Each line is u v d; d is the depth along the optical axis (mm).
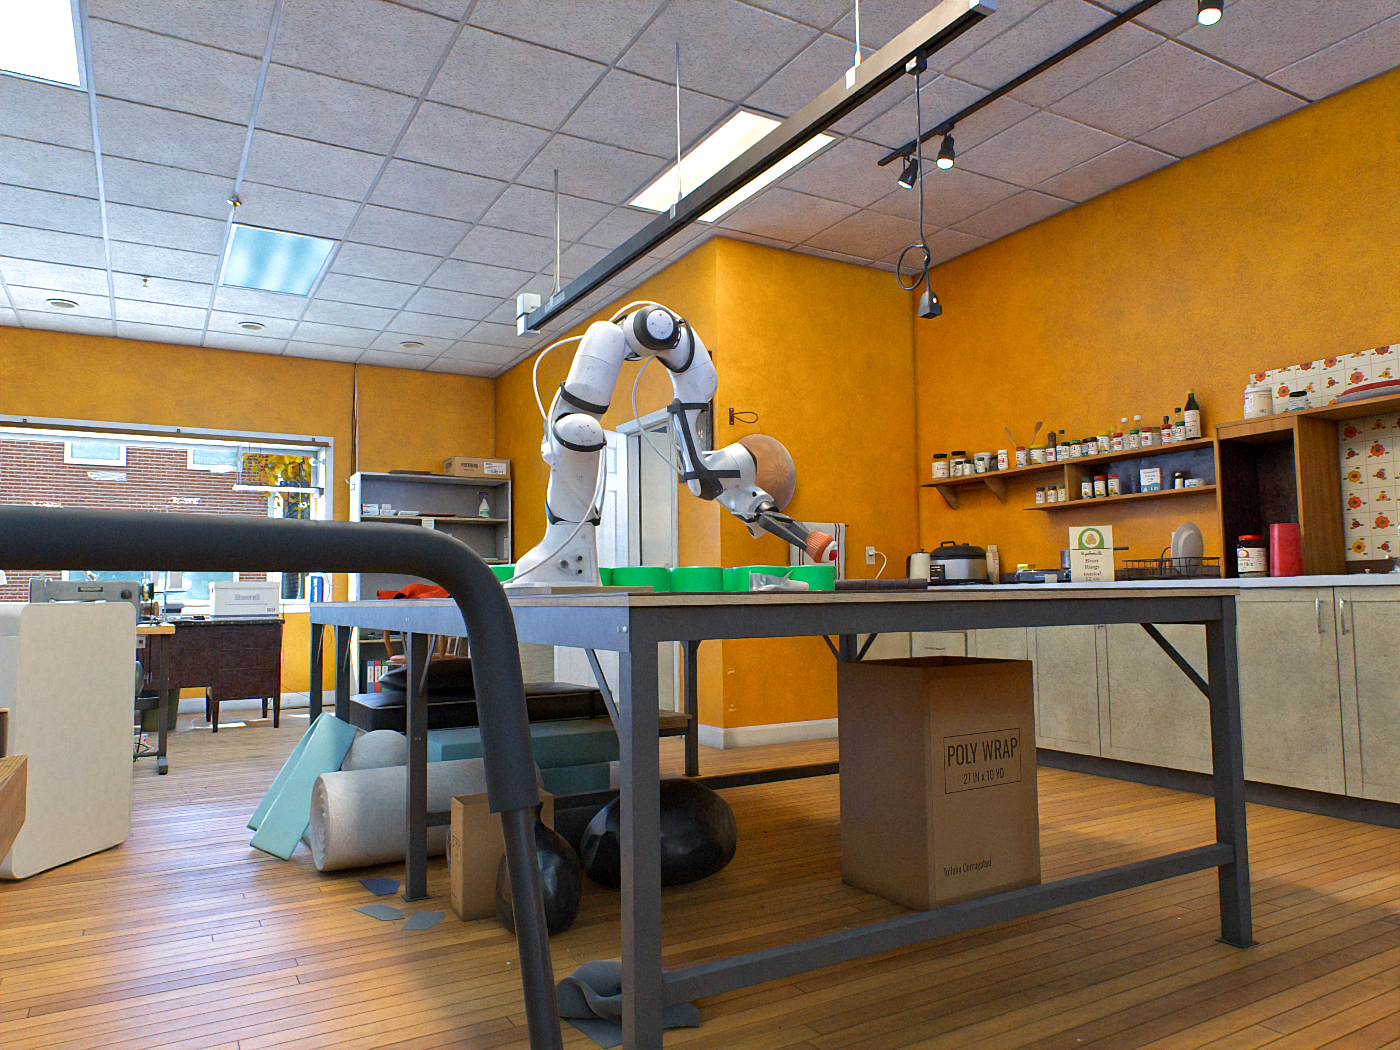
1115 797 4013
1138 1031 1869
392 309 7003
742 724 5525
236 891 2870
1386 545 3930
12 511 403
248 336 7648
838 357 6070
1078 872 2941
